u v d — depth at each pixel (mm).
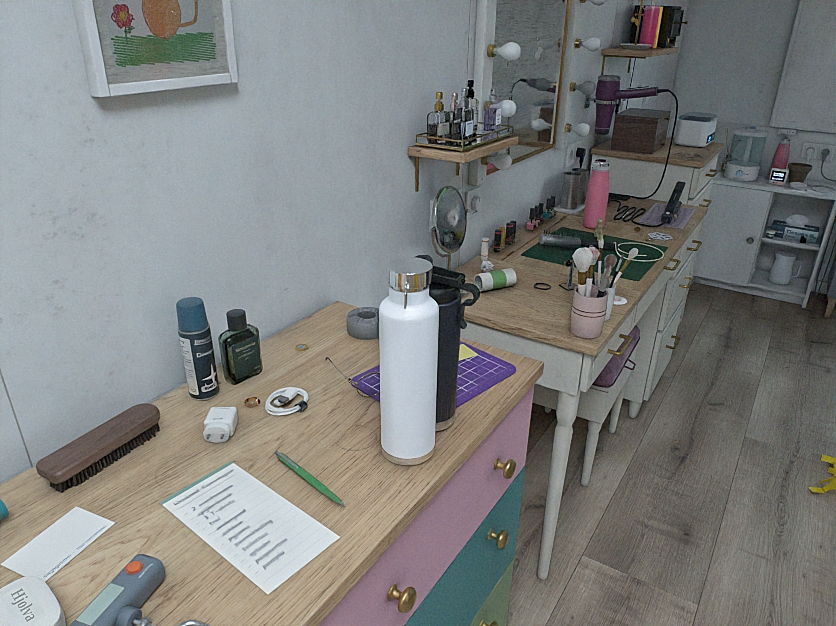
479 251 1884
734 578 1732
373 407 957
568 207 2245
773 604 1654
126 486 791
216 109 949
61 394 850
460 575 1032
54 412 848
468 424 920
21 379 798
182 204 941
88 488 787
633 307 1566
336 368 1060
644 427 2370
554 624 1598
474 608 1151
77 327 846
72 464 773
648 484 2081
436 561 920
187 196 945
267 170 1070
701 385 2642
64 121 762
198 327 916
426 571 896
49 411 842
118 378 922
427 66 1401
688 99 3551
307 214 1186
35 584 620
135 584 621
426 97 1429
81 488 787
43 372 821
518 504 1225
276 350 1114
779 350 2927
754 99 3375
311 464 835
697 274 3580
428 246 1612
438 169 1557
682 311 3006
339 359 1087
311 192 1180
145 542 708
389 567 784
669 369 2760
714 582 1720
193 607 632
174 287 967
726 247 3440
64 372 846
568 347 1379
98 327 873
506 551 1239
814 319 3232
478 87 1585
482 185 1788
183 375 1027
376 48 1234
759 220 3300
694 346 2954
